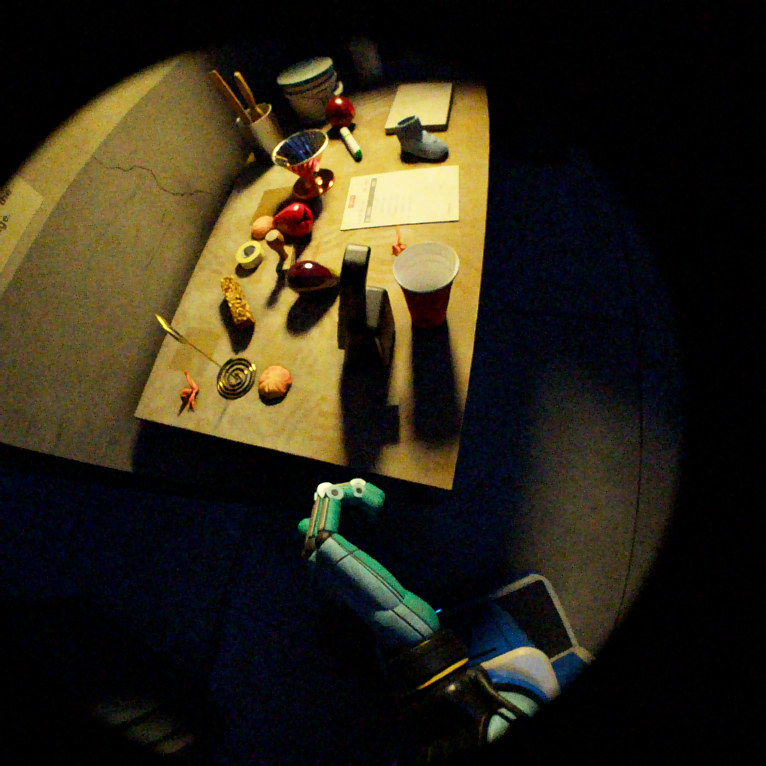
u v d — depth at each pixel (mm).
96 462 591
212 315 644
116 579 1529
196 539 1454
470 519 1125
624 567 902
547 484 1073
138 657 1306
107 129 480
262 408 535
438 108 617
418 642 220
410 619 226
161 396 620
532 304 1285
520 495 1093
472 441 1205
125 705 977
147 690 1113
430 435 434
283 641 1193
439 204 547
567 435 1097
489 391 1240
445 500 1173
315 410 502
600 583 917
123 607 1467
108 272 553
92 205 498
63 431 525
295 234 604
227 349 601
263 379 535
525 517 1066
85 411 558
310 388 517
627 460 1000
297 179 692
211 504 1485
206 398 581
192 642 1305
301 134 618
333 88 698
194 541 1454
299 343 552
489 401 1229
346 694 1062
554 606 815
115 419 617
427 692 201
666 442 960
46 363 483
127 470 658
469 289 481
